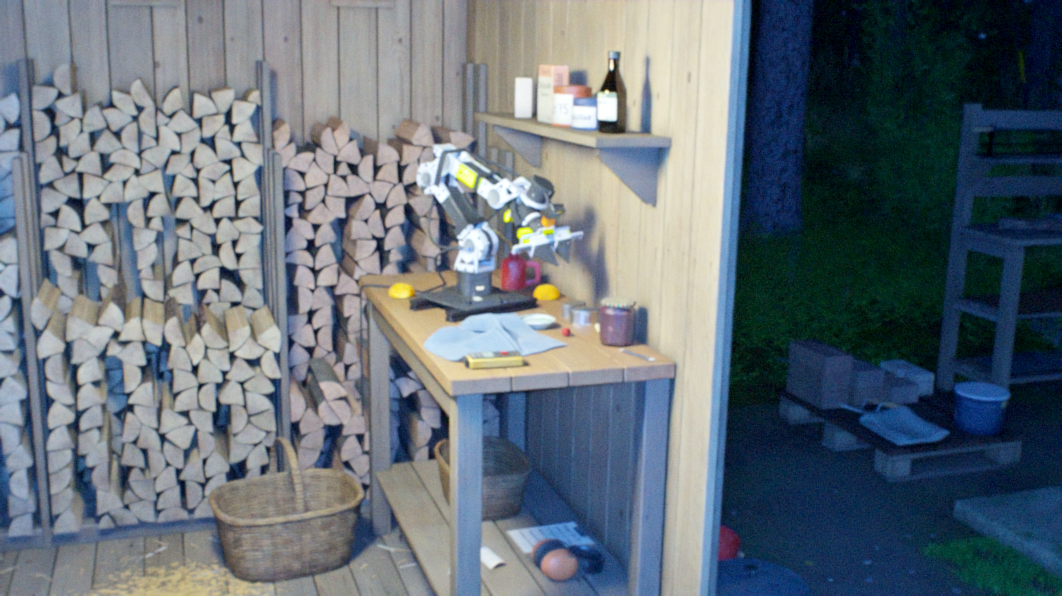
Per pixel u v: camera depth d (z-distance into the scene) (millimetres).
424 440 3722
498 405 3862
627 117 2739
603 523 3036
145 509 3465
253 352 3473
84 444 3361
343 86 4018
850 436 4412
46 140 3446
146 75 3798
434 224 3910
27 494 3335
